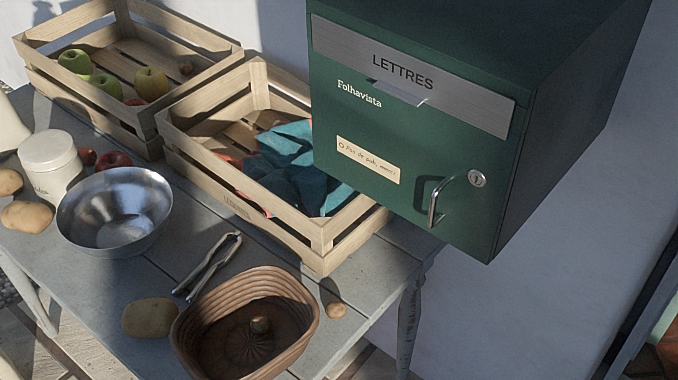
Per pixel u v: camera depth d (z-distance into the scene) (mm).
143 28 1594
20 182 1244
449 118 666
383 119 736
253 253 1154
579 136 834
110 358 1836
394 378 1786
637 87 882
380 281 1109
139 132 1272
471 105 631
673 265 1381
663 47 828
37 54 1371
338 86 756
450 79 630
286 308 1052
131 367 996
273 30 1342
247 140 1356
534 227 1164
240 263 1138
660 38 824
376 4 667
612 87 856
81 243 1120
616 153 963
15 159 1336
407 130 719
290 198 1169
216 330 1026
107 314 1063
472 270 1357
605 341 1230
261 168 1234
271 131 1295
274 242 1172
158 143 1301
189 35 1477
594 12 654
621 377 1784
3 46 2532
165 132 1224
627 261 1067
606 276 1116
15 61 2539
